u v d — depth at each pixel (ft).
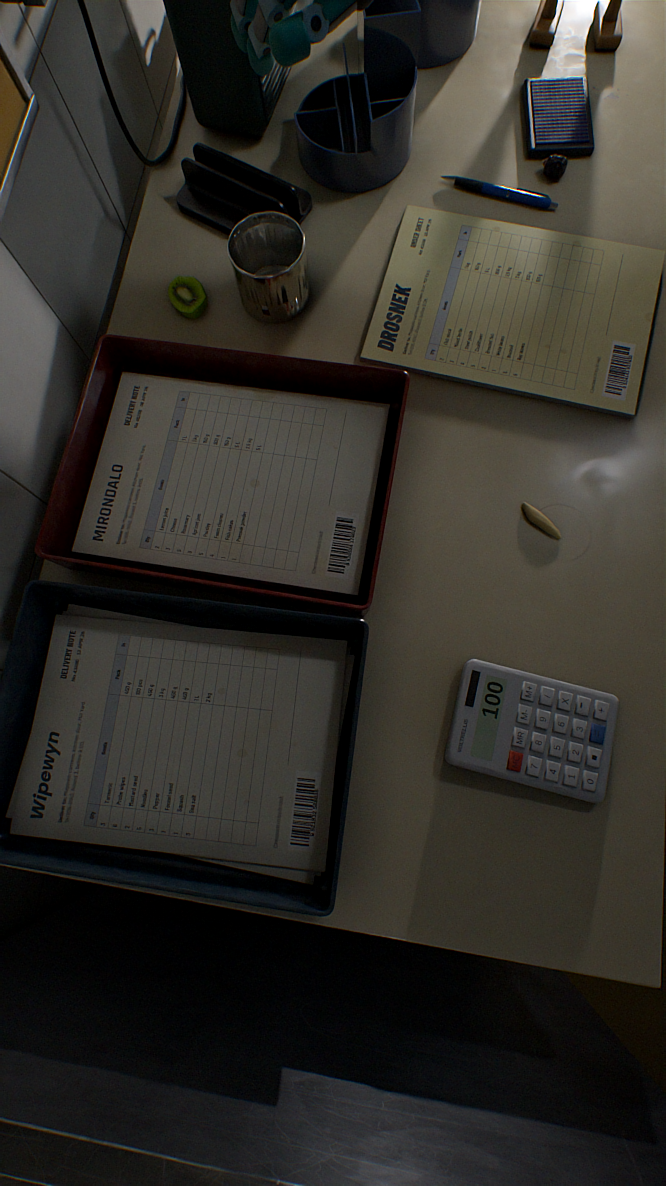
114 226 2.325
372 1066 1.636
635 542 1.799
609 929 1.561
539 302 1.984
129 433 1.915
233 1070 1.516
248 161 2.220
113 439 1.914
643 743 1.664
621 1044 2.008
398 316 2.002
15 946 2.029
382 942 2.644
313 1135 1.322
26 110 1.676
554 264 2.015
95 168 2.147
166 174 2.228
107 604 1.825
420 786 1.670
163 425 1.915
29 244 1.849
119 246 2.383
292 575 1.774
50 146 1.884
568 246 2.029
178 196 2.157
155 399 1.939
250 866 1.621
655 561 1.782
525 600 1.777
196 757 1.689
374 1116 1.422
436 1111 1.480
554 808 1.637
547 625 1.755
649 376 1.924
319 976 2.175
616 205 2.084
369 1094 1.506
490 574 1.801
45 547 1.758
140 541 1.826
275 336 2.038
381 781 1.679
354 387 1.900
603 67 2.230
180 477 1.869
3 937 2.239
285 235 1.950
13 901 2.273
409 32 1.862
